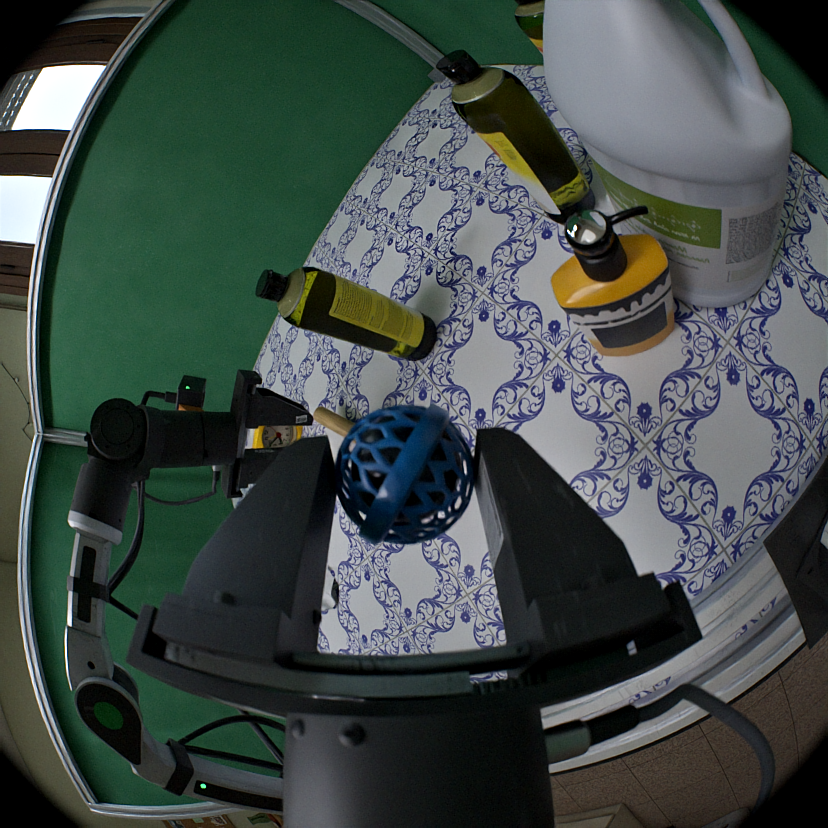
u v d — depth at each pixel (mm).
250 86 347
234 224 554
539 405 309
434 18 274
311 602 85
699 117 51
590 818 413
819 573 72
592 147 123
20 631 716
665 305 175
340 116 479
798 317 127
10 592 837
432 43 375
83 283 424
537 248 320
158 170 378
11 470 818
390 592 415
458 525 357
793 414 136
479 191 379
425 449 107
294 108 426
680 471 211
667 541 209
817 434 115
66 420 573
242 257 614
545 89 301
